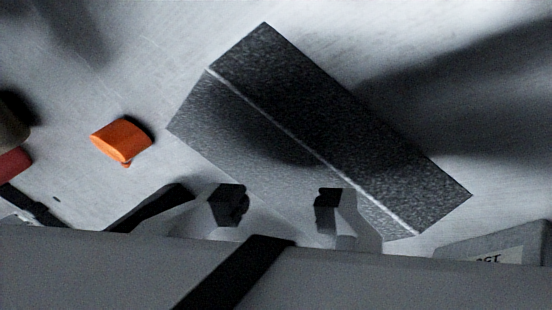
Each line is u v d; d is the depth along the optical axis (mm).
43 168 450
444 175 166
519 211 163
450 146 155
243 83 156
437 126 151
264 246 101
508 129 138
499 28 115
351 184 165
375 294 83
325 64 154
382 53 139
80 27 213
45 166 440
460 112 142
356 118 160
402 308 79
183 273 95
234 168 202
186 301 80
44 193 539
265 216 277
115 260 102
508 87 127
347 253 97
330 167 164
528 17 110
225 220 147
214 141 191
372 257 95
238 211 150
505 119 136
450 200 168
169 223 128
